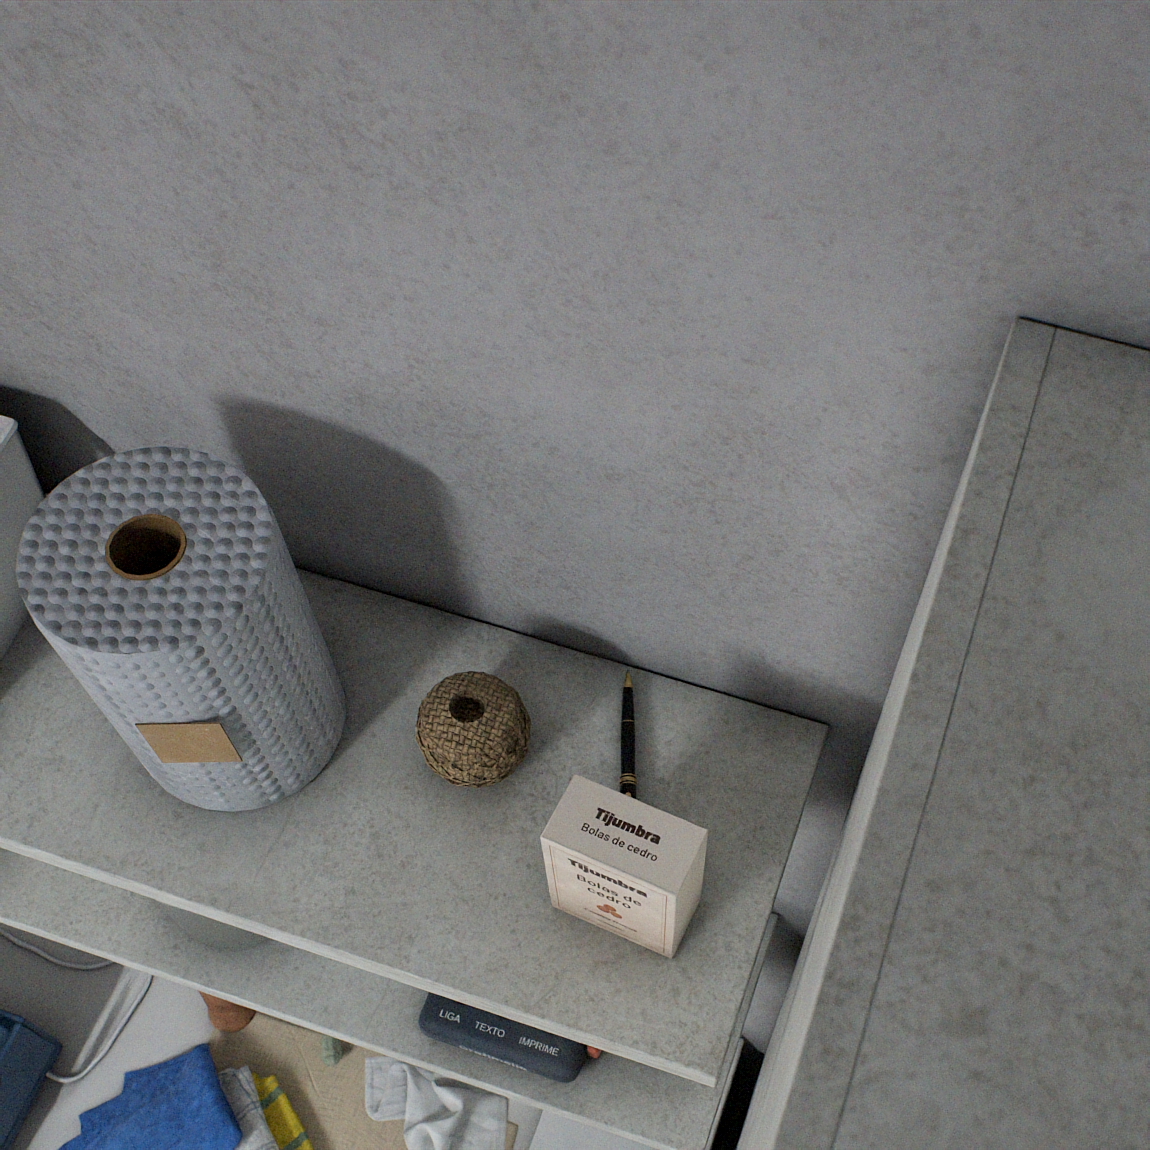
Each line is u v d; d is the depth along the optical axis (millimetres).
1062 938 438
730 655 872
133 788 877
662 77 516
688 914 817
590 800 756
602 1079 1174
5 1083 1513
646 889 742
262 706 776
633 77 520
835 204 541
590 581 849
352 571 939
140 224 690
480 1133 1587
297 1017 1194
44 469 955
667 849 743
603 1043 813
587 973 826
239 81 586
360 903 844
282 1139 1565
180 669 709
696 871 770
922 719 473
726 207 560
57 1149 1575
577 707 908
